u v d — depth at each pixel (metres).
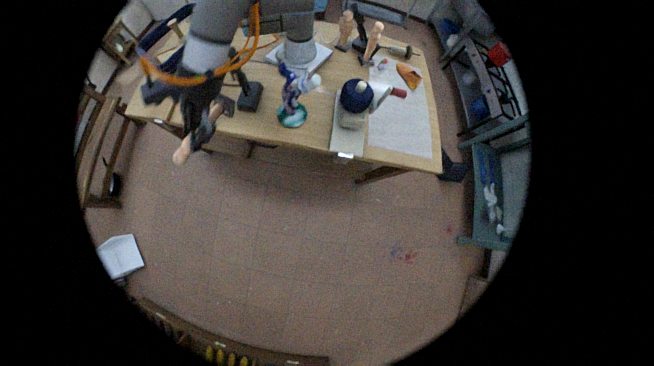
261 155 1.067
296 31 0.427
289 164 1.055
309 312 0.946
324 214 1.164
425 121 0.515
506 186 0.994
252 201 1.178
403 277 1.015
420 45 1.728
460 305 0.878
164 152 1.260
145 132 1.311
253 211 1.158
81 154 1.030
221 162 1.251
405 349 0.788
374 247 1.094
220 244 1.078
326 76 0.552
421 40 1.766
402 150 0.483
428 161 0.476
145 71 0.145
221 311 0.914
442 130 1.376
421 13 1.774
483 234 0.902
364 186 1.222
